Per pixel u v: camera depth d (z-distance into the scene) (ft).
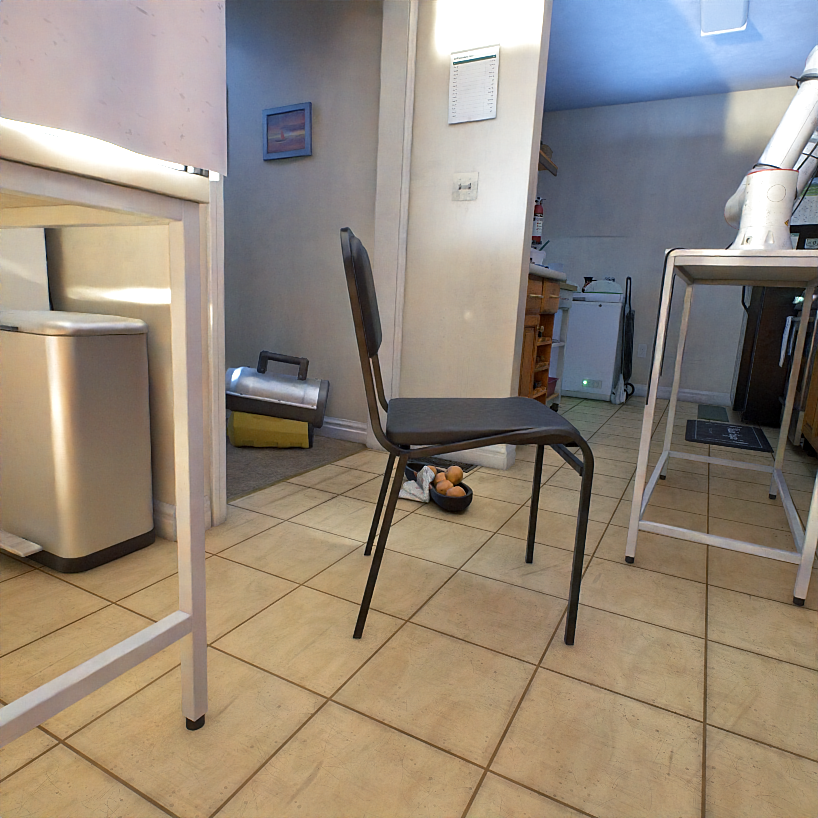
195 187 2.572
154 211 2.440
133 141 2.210
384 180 8.335
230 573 4.845
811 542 4.672
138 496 5.103
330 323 9.446
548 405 14.058
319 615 4.276
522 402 4.650
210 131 2.448
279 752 2.977
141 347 4.932
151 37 2.227
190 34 2.323
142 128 2.244
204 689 3.101
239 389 8.479
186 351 2.692
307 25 8.849
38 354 4.416
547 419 4.002
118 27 2.088
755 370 12.587
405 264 8.577
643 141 15.485
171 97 2.318
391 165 8.248
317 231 9.307
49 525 4.691
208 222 5.232
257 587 4.637
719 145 14.679
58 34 1.901
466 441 3.799
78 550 4.686
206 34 2.369
